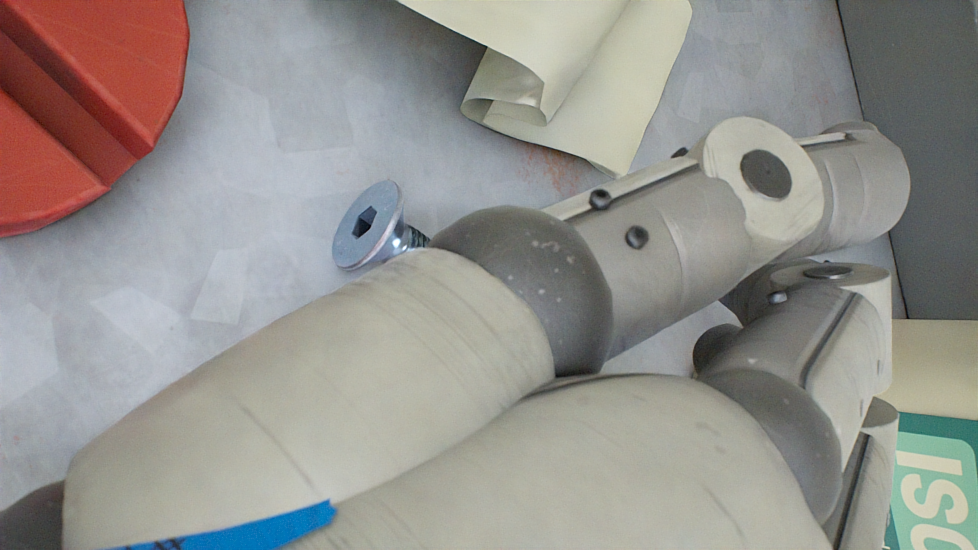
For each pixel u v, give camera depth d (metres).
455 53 0.216
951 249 0.320
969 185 0.305
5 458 0.156
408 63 0.208
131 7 0.138
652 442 0.068
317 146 0.193
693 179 0.099
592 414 0.070
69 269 0.163
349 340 0.069
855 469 0.113
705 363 0.177
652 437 0.069
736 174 0.101
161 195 0.173
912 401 0.205
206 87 0.179
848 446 0.087
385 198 0.185
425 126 0.211
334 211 0.196
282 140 0.188
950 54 0.293
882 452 0.122
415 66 0.209
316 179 0.193
